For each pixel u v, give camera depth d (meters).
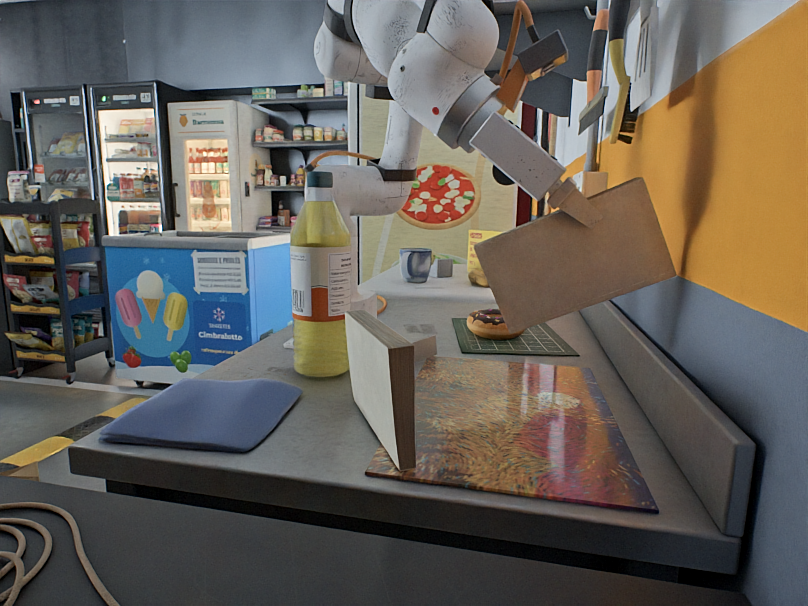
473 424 0.524
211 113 4.082
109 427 0.495
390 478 0.427
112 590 0.301
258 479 0.436
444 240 2.402
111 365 3.368
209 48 4.390
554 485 0.411
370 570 0.320
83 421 2.551
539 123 3.651
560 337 0.875
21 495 0.398
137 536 0.350
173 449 0.474
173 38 4.450
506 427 0.518
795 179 0.321
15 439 2.353
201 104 4.089
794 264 0.317
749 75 0.392
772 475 0.330
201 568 0.320
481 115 0.509
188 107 4.118
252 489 0.439
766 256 0.352
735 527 0.352
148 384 3.075
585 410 0.562
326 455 0.465
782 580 0.313
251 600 0.295
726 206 0.421
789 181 0.328
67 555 0.331
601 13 0.847
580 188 0.972
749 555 0.355
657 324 0.595
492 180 2.306
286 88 4.413
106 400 2.822
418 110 0.530
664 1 0.633
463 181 2.336
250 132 4.301
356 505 0.418
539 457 0.457
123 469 0.468
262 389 0.581
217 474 0.445
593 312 0.916
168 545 0.341
